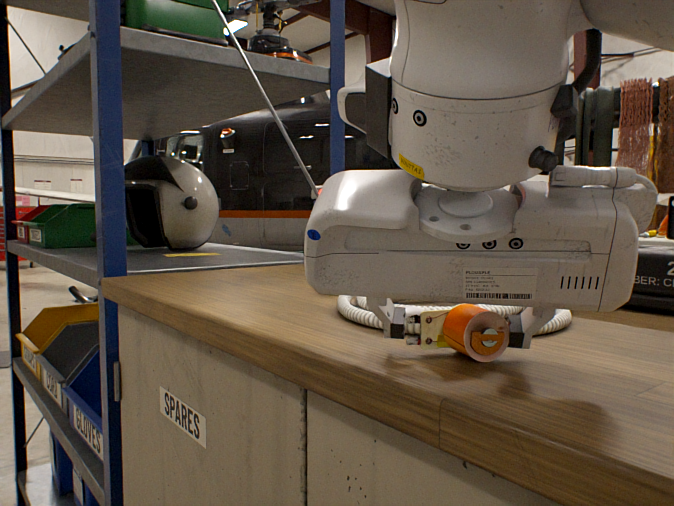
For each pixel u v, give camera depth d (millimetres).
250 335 468
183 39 957
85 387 1301
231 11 5801
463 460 290
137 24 1006
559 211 303
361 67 16884
